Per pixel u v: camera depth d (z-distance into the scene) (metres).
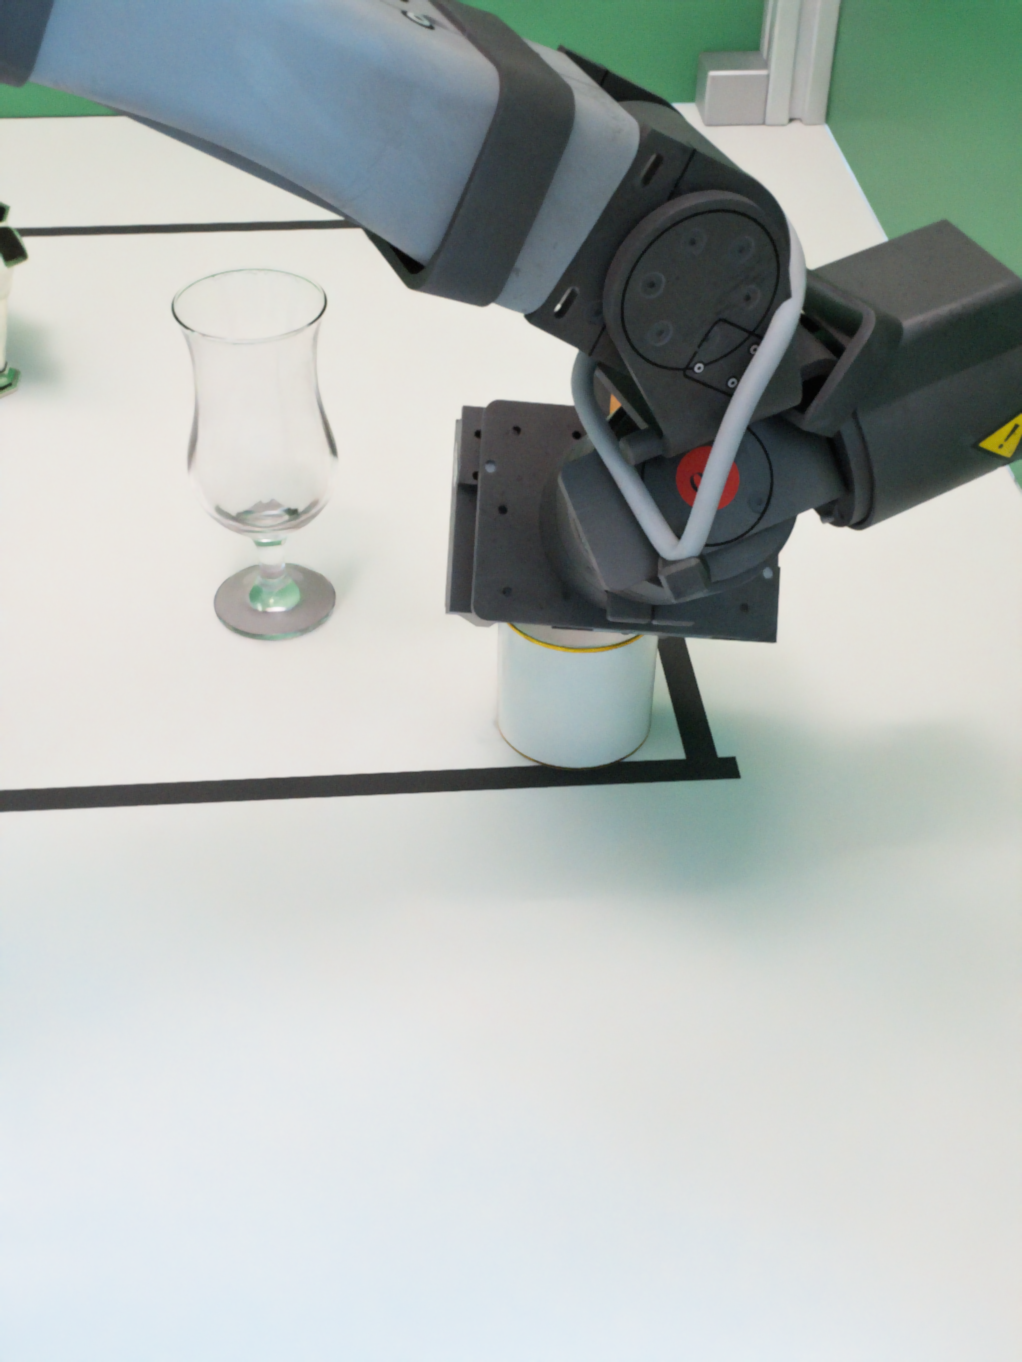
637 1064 0.609
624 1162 0.580
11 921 0.653
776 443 0.513
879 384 0.508
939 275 0.515
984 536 0.844
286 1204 0.566
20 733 0.730
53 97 1.177
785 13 1.144
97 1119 0.589
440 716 0.742
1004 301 0.507
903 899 0.669
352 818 0.696
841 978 0.639
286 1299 0.541
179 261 1.037
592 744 0.710
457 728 0.736
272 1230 0.559
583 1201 0.569
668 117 0.466
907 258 0.524
